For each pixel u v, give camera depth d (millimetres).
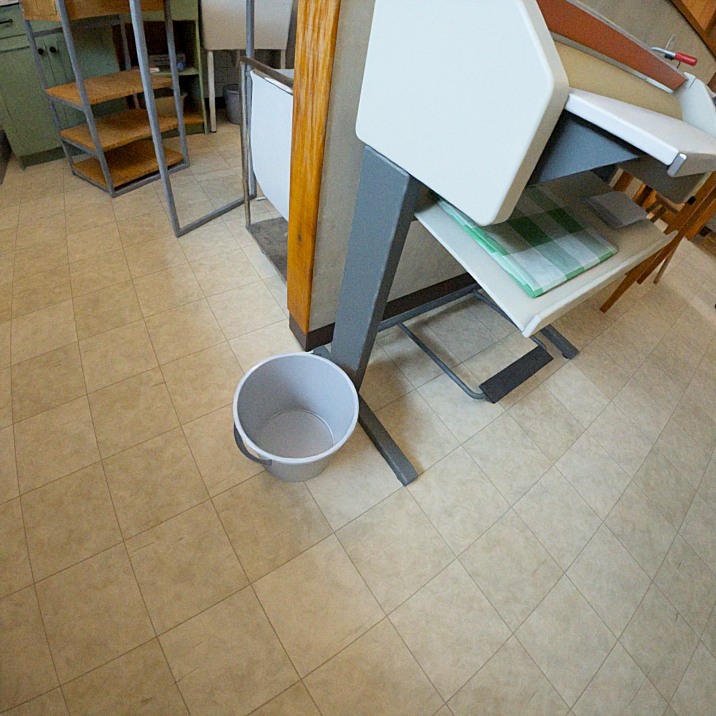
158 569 693
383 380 1131
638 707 609
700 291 2010
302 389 941
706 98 645
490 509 910
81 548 680
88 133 1474
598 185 908
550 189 783
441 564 802
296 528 809
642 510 958
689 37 1028
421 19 366
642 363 1408
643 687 639
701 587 810
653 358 1446
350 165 711
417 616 720
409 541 829
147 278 1249
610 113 289
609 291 1734
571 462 1039
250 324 1188
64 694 498
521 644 699
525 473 994
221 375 1044
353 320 808
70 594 617
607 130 298
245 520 800
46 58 1341
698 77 1345
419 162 469
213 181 1772
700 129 686
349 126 638
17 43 1213
